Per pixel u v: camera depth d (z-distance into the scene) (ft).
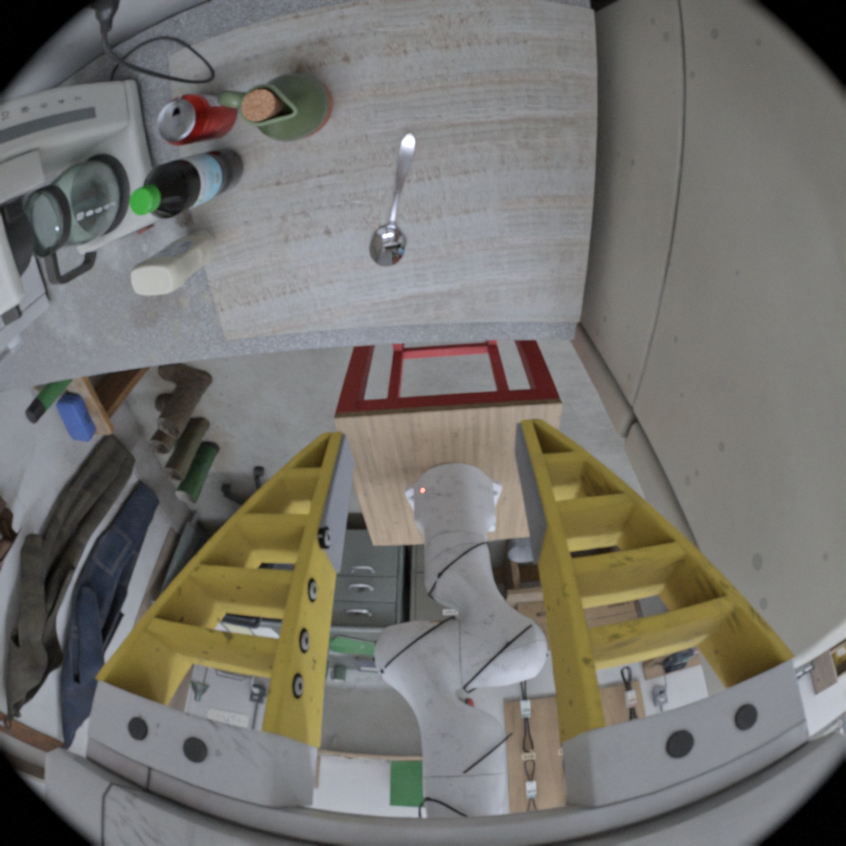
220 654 0.195
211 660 0.208
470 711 1.469
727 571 0.904
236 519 0.256
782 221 0.601
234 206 1.564
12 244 0.749
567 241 1.689
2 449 3.240
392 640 1.761
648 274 1.344
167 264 1.280
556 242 1.695
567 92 1.238
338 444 0.313
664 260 1.211
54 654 3.200
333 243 1.712
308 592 0.216
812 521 0.590
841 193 0.385
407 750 6.026
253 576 0.219
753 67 0.457
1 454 3.215
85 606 4.171
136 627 0.185
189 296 1.853
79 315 1.854
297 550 0.270
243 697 6.729
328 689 7.014
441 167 1.495
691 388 1.137
